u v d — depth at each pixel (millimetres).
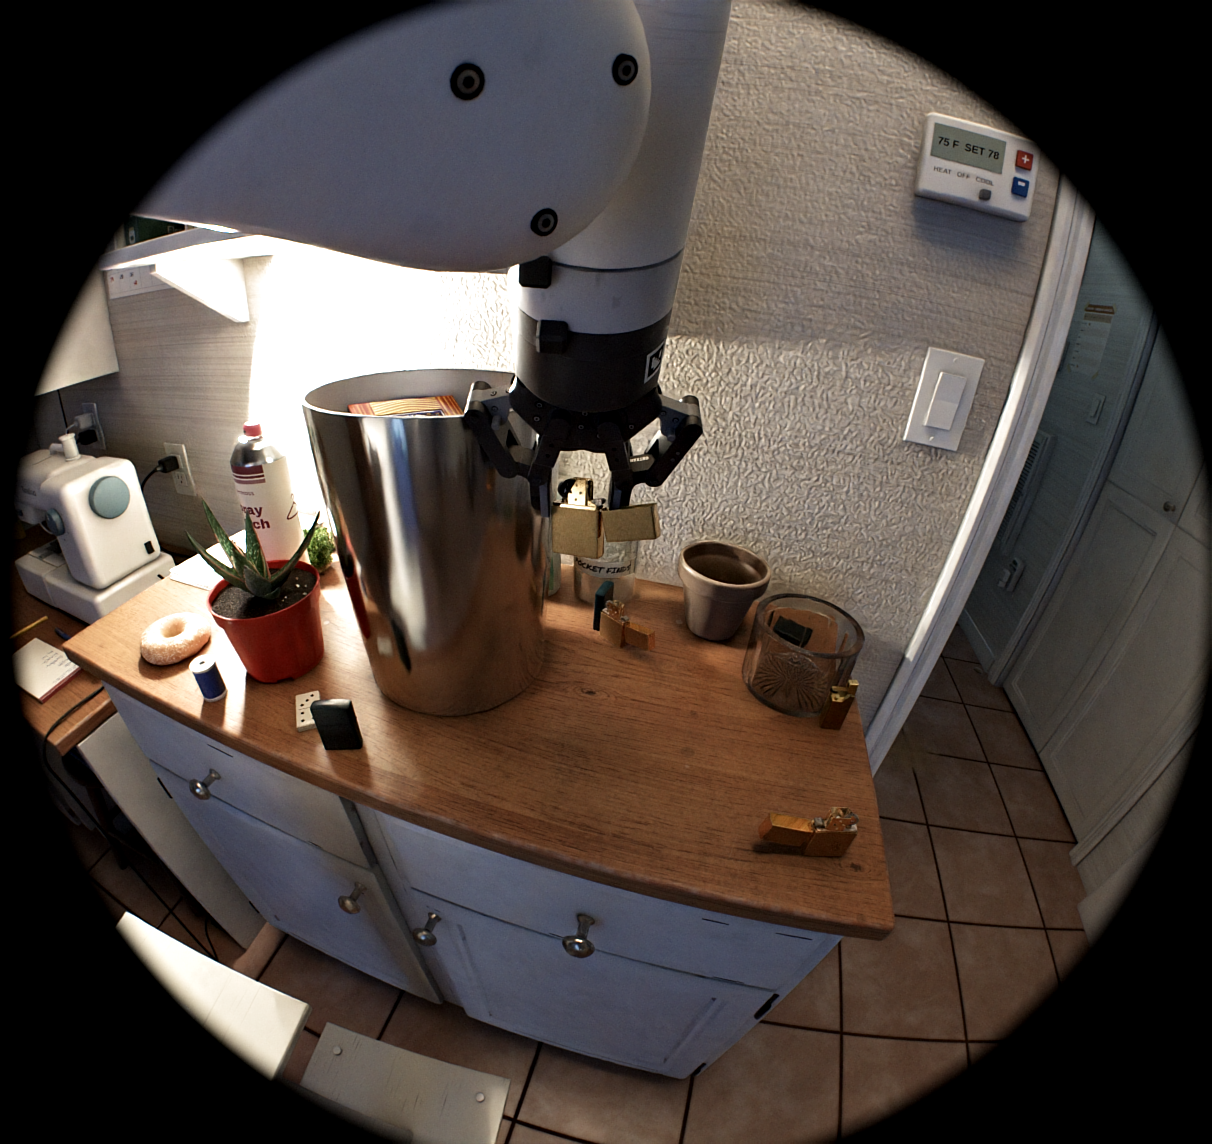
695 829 408
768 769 468
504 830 394
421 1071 788
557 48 65
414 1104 730
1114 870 1058
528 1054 854
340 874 576
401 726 477
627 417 273
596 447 295
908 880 1229
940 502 600
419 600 413
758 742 497
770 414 604
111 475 684
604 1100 787
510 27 58
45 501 626
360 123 59
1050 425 1813
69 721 565
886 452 589
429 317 644
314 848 567
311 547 668
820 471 622
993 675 1986
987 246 449
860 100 412
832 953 1064
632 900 416
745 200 495
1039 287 447
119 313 756
